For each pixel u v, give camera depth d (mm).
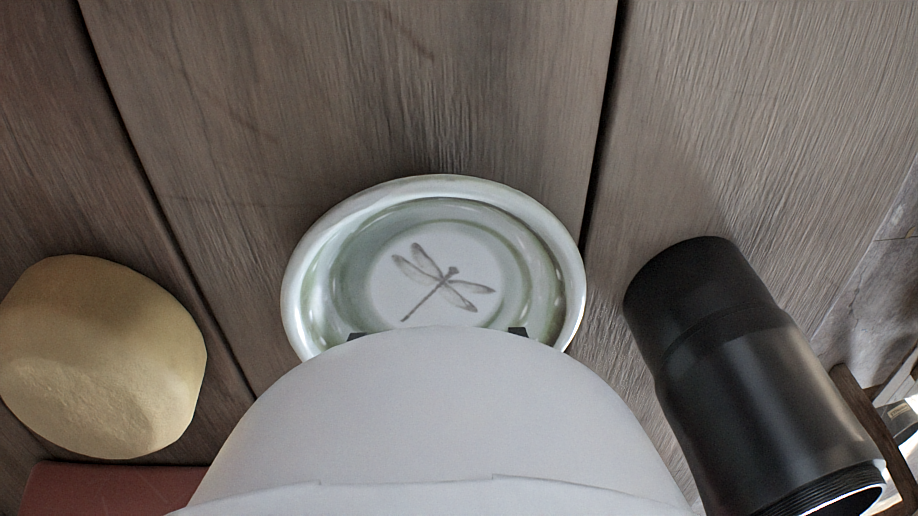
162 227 138
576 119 129
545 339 158
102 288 125
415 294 153
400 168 133
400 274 147
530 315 160
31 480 201
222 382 186
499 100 123
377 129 124
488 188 113
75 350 115
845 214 162
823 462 99
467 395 55
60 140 114
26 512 187
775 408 113
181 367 139
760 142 139
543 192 143
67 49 100
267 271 151
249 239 142
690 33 116
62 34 98
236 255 146
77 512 195
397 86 118
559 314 150
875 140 142
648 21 113
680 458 277
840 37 118
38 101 107
